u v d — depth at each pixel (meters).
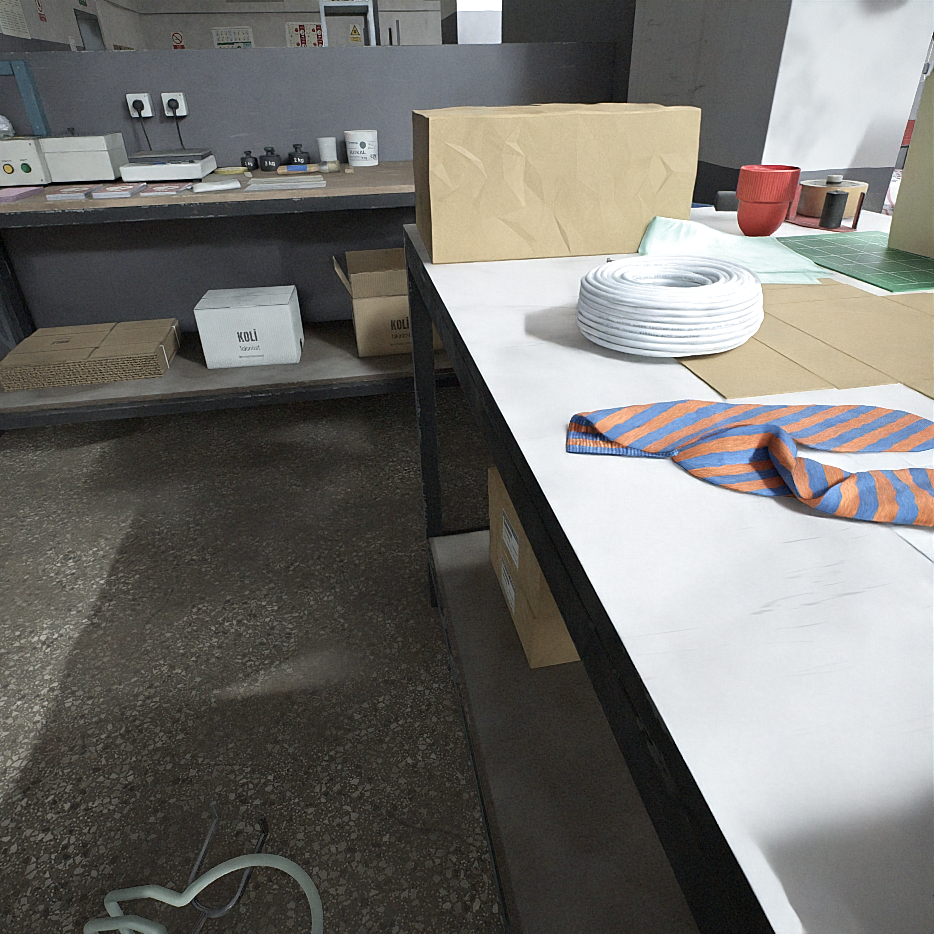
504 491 1.211
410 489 2.083
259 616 1.597
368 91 2.484
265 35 11.712
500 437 0.516
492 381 0.551
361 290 2.300
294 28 11.736
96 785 1.216
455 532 1.538
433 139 0.835
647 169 0.888
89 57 2.281
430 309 0.897
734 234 1.043
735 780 0.233
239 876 1.070
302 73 2.417
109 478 2.186
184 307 2.757
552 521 0.388
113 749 1.282
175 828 1.142
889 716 0.255
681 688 0.269
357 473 2.177
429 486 1.428
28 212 1.822
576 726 1.047
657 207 0.917
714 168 1.987
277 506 2.016
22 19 6.883
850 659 0.280
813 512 0.375
